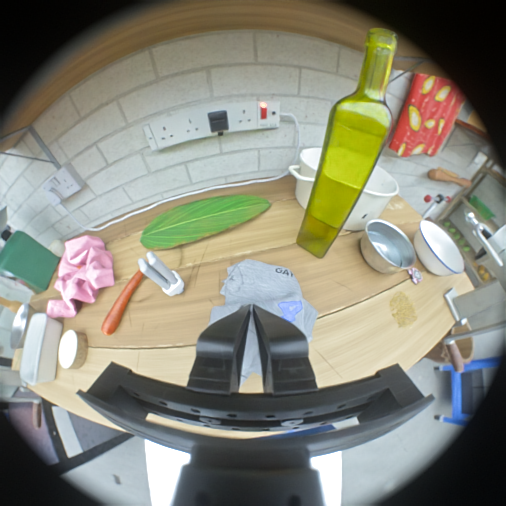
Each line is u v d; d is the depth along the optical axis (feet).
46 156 0.579
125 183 1.154
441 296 0.546
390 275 0.714
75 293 0.677
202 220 1.110
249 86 0.707
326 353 0.564
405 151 0.944
